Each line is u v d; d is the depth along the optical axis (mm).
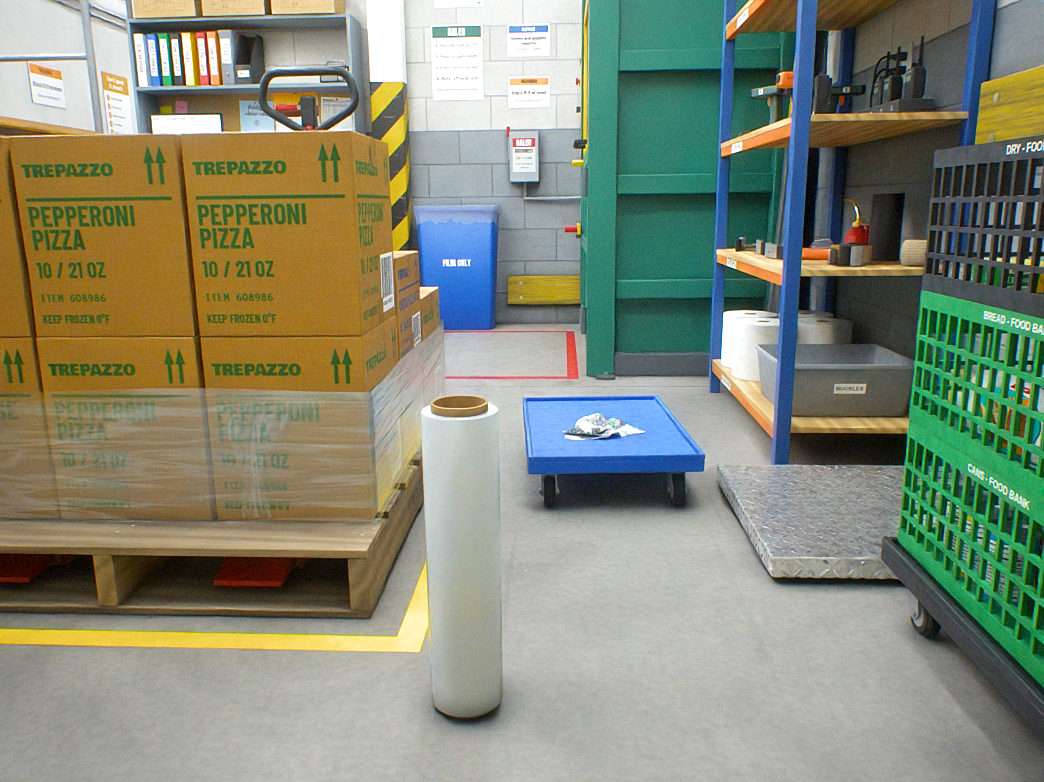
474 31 4908
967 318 1219
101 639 1456
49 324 1566
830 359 2653
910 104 2152
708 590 1615
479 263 4929
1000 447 1139
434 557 1165
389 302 1775
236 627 1494
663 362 3610
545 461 1993
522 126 5016
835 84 3201
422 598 1594
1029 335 1057
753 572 1691
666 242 3554
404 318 1926
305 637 1454
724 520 1969
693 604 1559
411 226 5155
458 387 3447
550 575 1688
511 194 5109
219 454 1604
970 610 1210
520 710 1238
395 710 1242
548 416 2415
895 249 2425
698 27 3358
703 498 2118
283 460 1597
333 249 1502
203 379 1595
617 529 1923
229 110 5081
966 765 1106
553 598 1589
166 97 5086
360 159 1521
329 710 1244
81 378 1584
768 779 1084
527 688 1294
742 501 1928
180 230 1512
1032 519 1052
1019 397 1087
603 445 2118
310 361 1551
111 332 1563
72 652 1416
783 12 2710
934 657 1368
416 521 1986
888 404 2346
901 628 1462
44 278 1546
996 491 1137
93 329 1563
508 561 1757
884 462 2392
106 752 1154
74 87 6553
